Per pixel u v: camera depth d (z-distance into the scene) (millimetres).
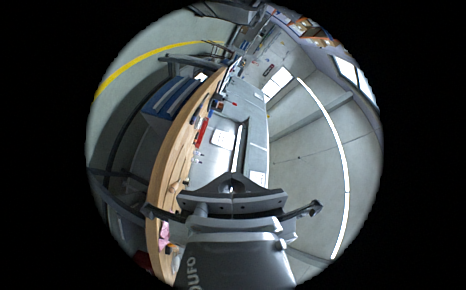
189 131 411
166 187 238
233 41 1505
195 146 800
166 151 231
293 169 2453
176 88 371
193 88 436
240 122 1313
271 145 3954
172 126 262
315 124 1942
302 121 2241
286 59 1869
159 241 108
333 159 1226
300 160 2289
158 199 171
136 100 399
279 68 2386
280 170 2994
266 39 1287
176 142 269
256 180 1153
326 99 1466
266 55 2006
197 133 649
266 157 1394
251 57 2199
